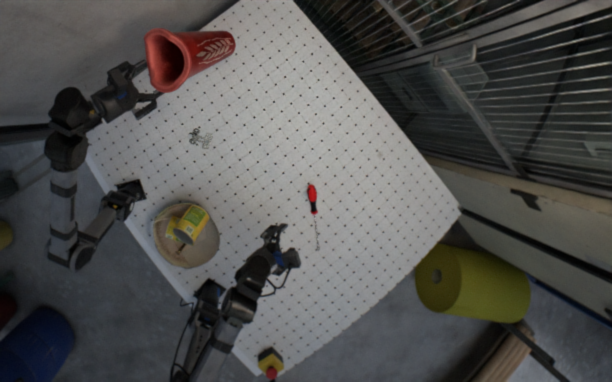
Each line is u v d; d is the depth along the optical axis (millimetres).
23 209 1273
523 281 772
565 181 397
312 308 622
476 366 723
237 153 845
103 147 844
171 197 786
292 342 571
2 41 402
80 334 969
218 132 872
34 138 844
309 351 553
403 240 698
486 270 847
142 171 818
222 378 893
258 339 580
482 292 766
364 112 883
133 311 1065
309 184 799
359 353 930
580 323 754
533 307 883
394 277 645
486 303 736
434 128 893
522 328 744
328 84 925
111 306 1068
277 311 623
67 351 852
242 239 731
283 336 582
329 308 618
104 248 1220
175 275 677
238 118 889
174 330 1026
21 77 521
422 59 744
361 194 775
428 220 717
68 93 450
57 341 842
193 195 790
